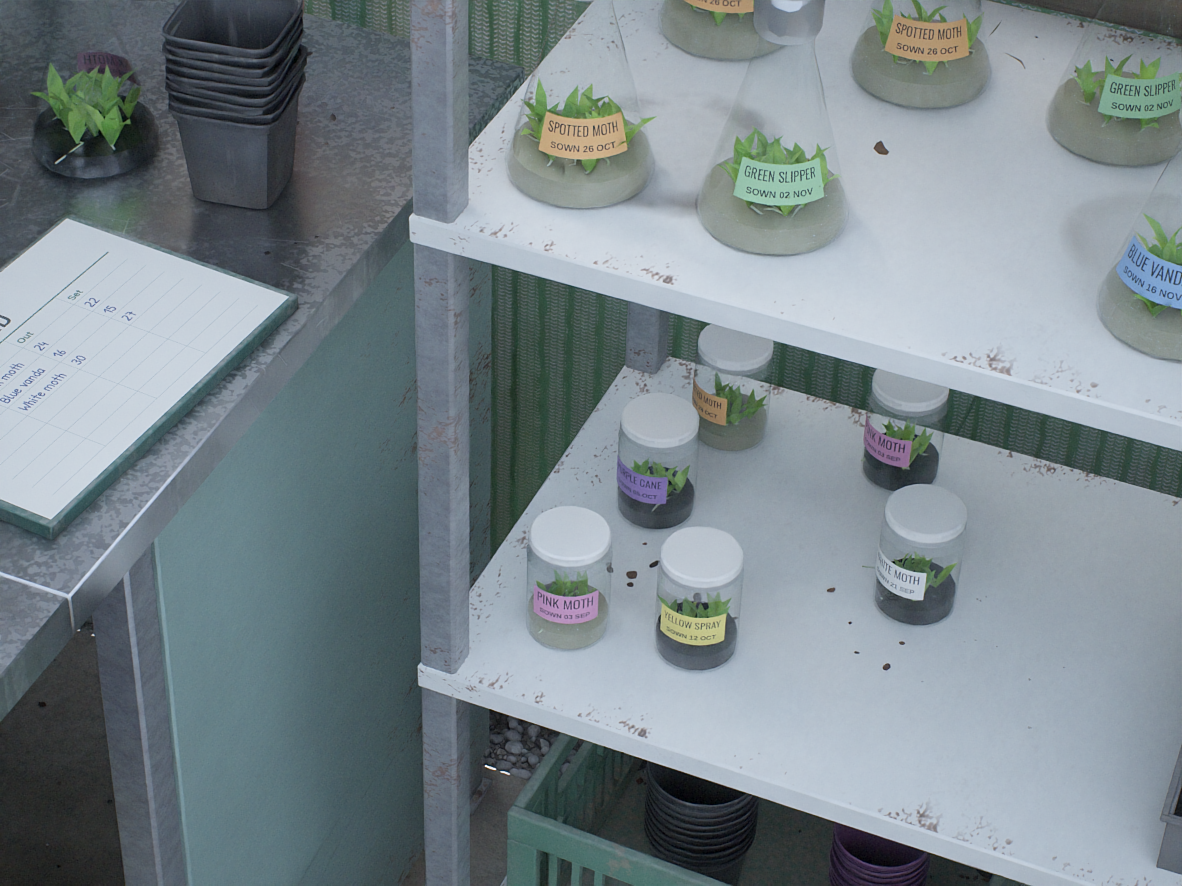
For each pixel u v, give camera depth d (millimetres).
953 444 2272
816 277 1738
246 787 2172
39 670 1707
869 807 1942
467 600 2020
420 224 1782
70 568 1739
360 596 2298
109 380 1873
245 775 2163
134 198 2074
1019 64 1952
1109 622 2102
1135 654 2075
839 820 1955
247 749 2151
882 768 1973
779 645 2074
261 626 2109
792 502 2208
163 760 2007
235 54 1967
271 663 2150
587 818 2443
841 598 2117
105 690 1950
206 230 2042
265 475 2036
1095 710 2026
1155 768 1980
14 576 1732
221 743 2098
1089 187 1827
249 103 1989
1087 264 1756
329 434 2134
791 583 2130
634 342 2324
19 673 1682
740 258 1752
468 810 2168
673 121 1881
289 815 2280
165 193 2080
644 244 1762
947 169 1841
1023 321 1705
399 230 2075
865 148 1859
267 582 2097
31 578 1731
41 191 2078
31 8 2296
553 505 2198
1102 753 1990
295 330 1945
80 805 2760
